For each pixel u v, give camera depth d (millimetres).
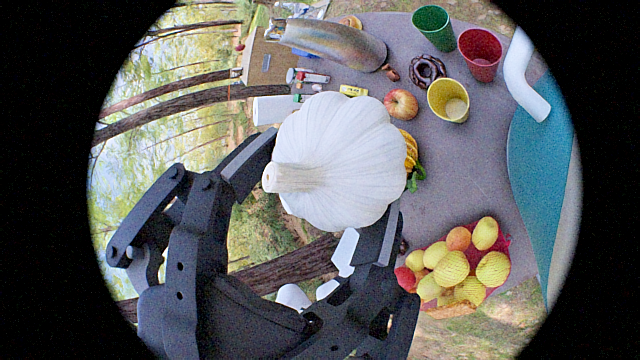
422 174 336
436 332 1117
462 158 241
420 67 221
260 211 7965
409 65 251
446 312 172
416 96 278
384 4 595
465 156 234
